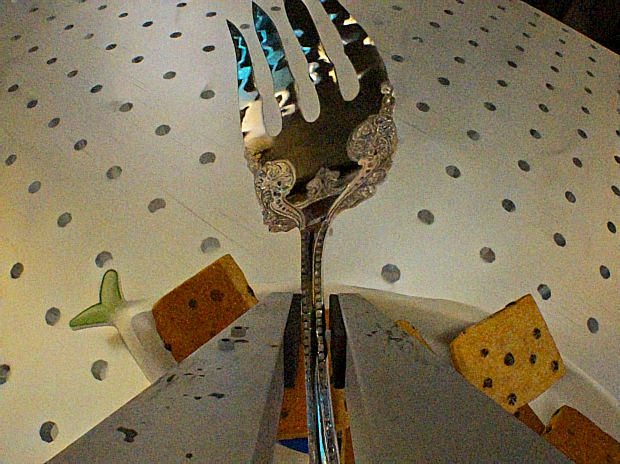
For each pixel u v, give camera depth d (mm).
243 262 238
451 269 246
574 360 217
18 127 285
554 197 287
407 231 259
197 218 251
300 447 175
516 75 373
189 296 167
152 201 257
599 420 177
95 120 292
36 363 190
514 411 163
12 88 317
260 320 74
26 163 265
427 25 404
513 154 307
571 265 255
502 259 253
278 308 83
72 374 191
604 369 213
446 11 436
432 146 301
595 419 179
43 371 188
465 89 346
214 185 266
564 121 343
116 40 355
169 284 227
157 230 244
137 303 186
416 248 252
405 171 285
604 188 301
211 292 164
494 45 401
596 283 248
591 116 356
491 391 166
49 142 277
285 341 67
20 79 320
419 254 250
